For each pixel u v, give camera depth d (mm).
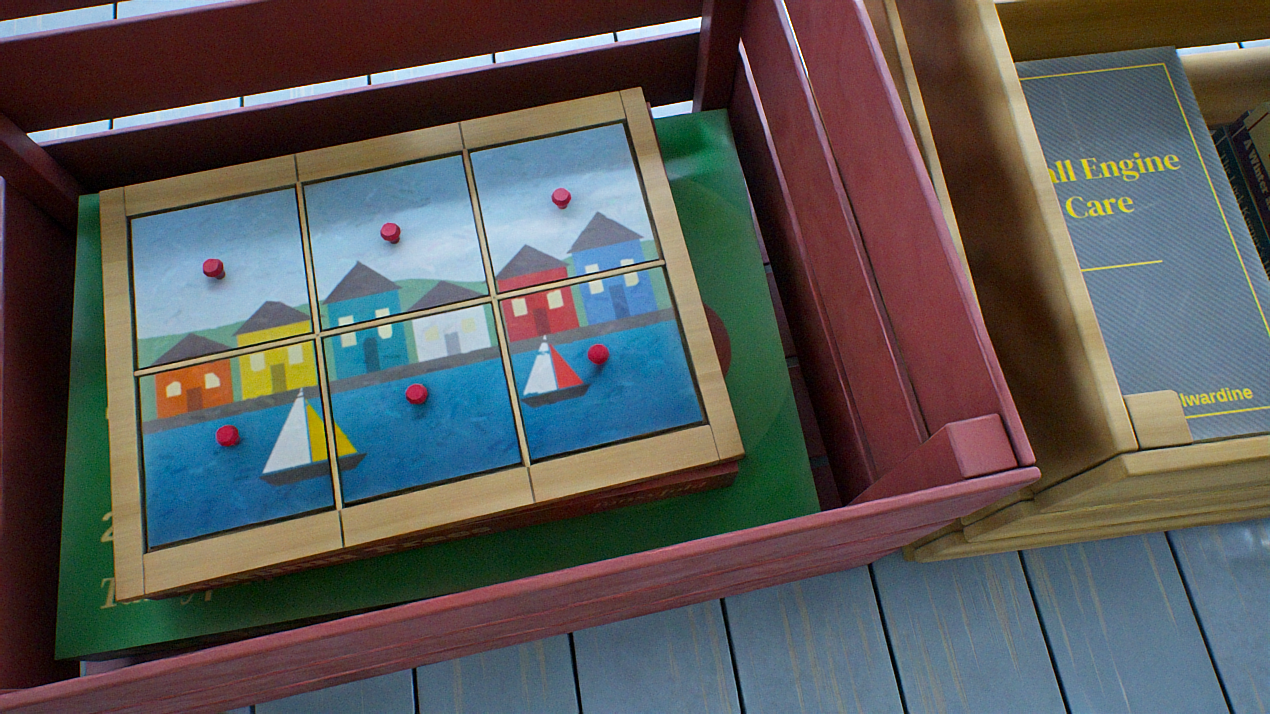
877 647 511
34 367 501
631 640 512
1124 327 473
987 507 401
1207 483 333
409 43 505
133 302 465
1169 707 502
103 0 434
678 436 439
